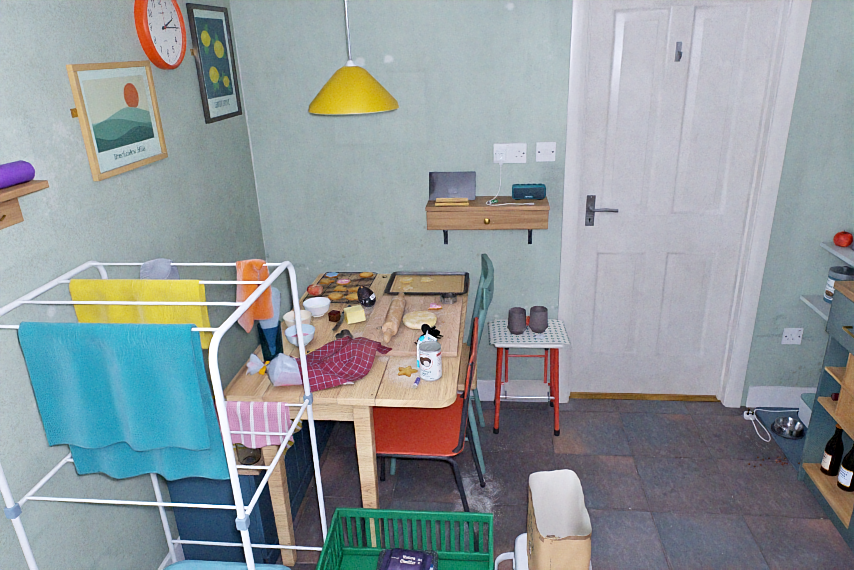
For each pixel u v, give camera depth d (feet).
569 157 8.886
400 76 8.760
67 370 4.195
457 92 8.763
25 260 4.908
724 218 9.300
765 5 8.203
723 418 9.831
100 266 5.548
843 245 8.725
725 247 9.463
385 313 7.987
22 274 4.877
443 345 7.091
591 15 8.358
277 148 9.330
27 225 4.927
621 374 10.449
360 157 9.252
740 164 8.987
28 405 4.947
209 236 8.050
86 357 4.159
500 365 9.228
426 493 8.427
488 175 9.158
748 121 8.759
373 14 8.492
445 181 8.867
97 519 5.813
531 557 5.549
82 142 5.575
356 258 9.867
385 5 8.434
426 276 9.341
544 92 8.644
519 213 8.659
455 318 7.776
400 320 7.539
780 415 9.838
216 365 3.915
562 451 9.183
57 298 5.268
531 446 9.322
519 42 8.436
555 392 9.294
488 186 9.219
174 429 4.333
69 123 5.404
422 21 8.462
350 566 6.411
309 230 9.771
